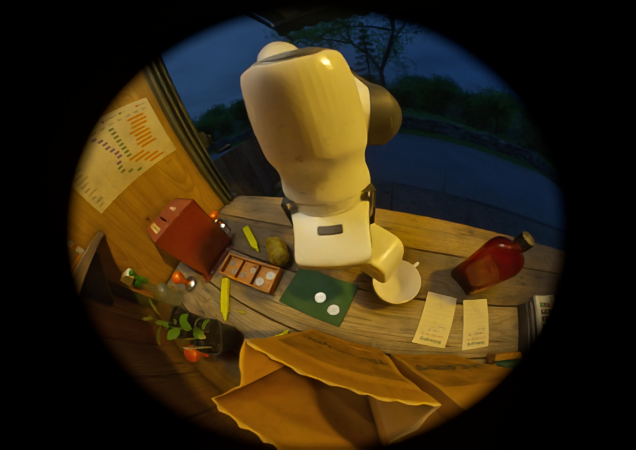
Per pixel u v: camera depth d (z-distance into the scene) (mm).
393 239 165
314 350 125
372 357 145
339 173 102
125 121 129
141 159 236
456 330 181
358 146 89
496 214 1163
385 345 211
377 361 129
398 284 287
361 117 76
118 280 202
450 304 224
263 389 84
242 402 53
